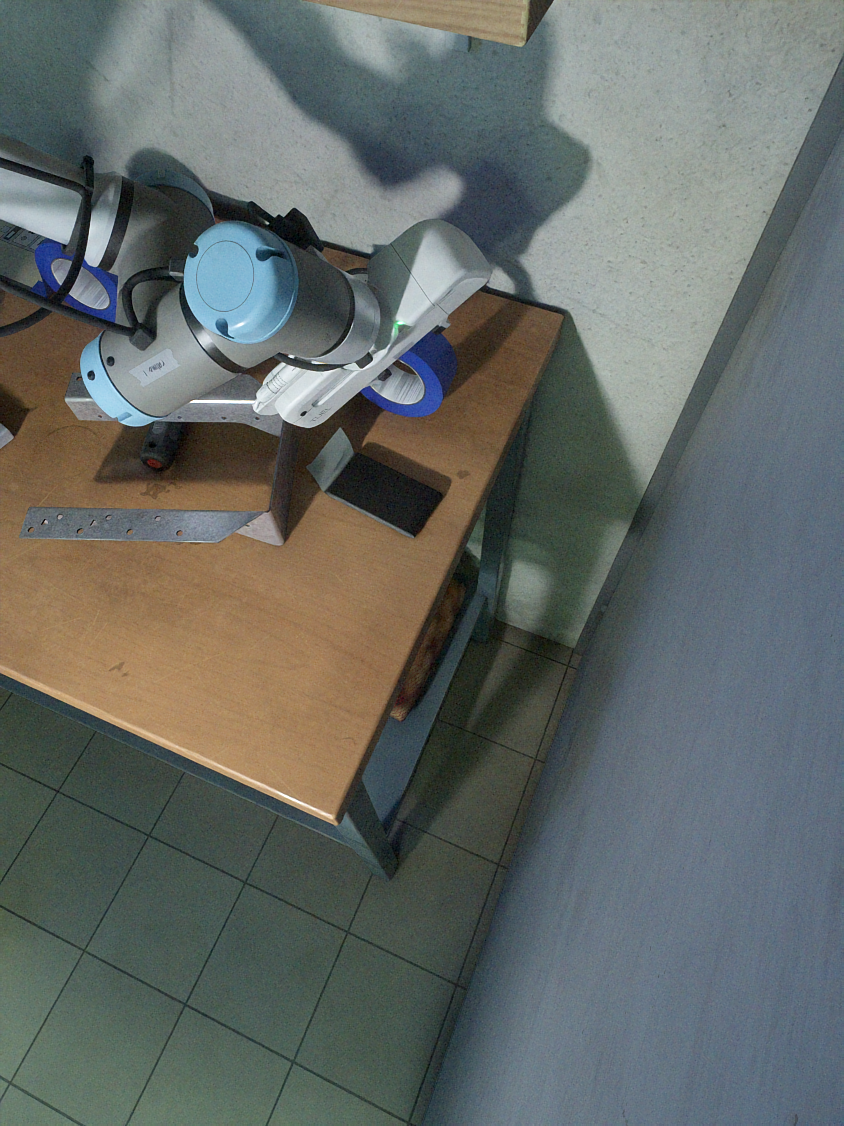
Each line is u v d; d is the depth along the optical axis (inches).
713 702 11.45
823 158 21.94
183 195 20.17
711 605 14.36
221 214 34.39
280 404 22.76
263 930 49.97
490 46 23.44
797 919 6.09
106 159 34.39
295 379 22.25
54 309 15.30
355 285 19.33
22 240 32.98
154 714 22.87
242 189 32.59
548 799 37.94
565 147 25.20
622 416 34.95
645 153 24.29
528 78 23.79
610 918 13.15
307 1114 45.20
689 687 13.62
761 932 6.69
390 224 30.94
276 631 24.11
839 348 11.68
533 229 28.39
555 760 43.61
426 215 29.83
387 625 24.15
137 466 27.28
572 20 21.90
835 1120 4.61
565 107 24.09
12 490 26.86
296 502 26.43
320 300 17.32
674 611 18.77
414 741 47.16
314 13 24.80
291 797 21.65
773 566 10.85
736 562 13.51
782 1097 5.32
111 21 28.17
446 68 24.57
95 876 51.73
